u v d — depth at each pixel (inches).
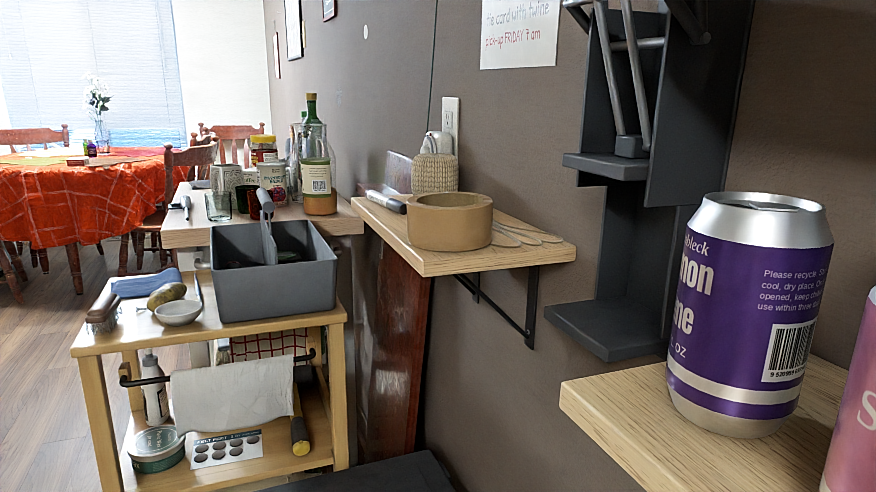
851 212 14.00
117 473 36.88
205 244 49.96
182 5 165.36
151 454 39.78
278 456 42.44
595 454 25.46
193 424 36.08
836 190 14.30
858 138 13.70
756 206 10.97
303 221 49.57
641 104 16.99
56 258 152.56
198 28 168.44
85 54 161.66
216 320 37.79
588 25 18.58
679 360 11.80
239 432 45.27
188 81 171.36
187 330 36.19
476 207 23.69
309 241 49.13
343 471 39.88
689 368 11.53
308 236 49.56
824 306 14.86
